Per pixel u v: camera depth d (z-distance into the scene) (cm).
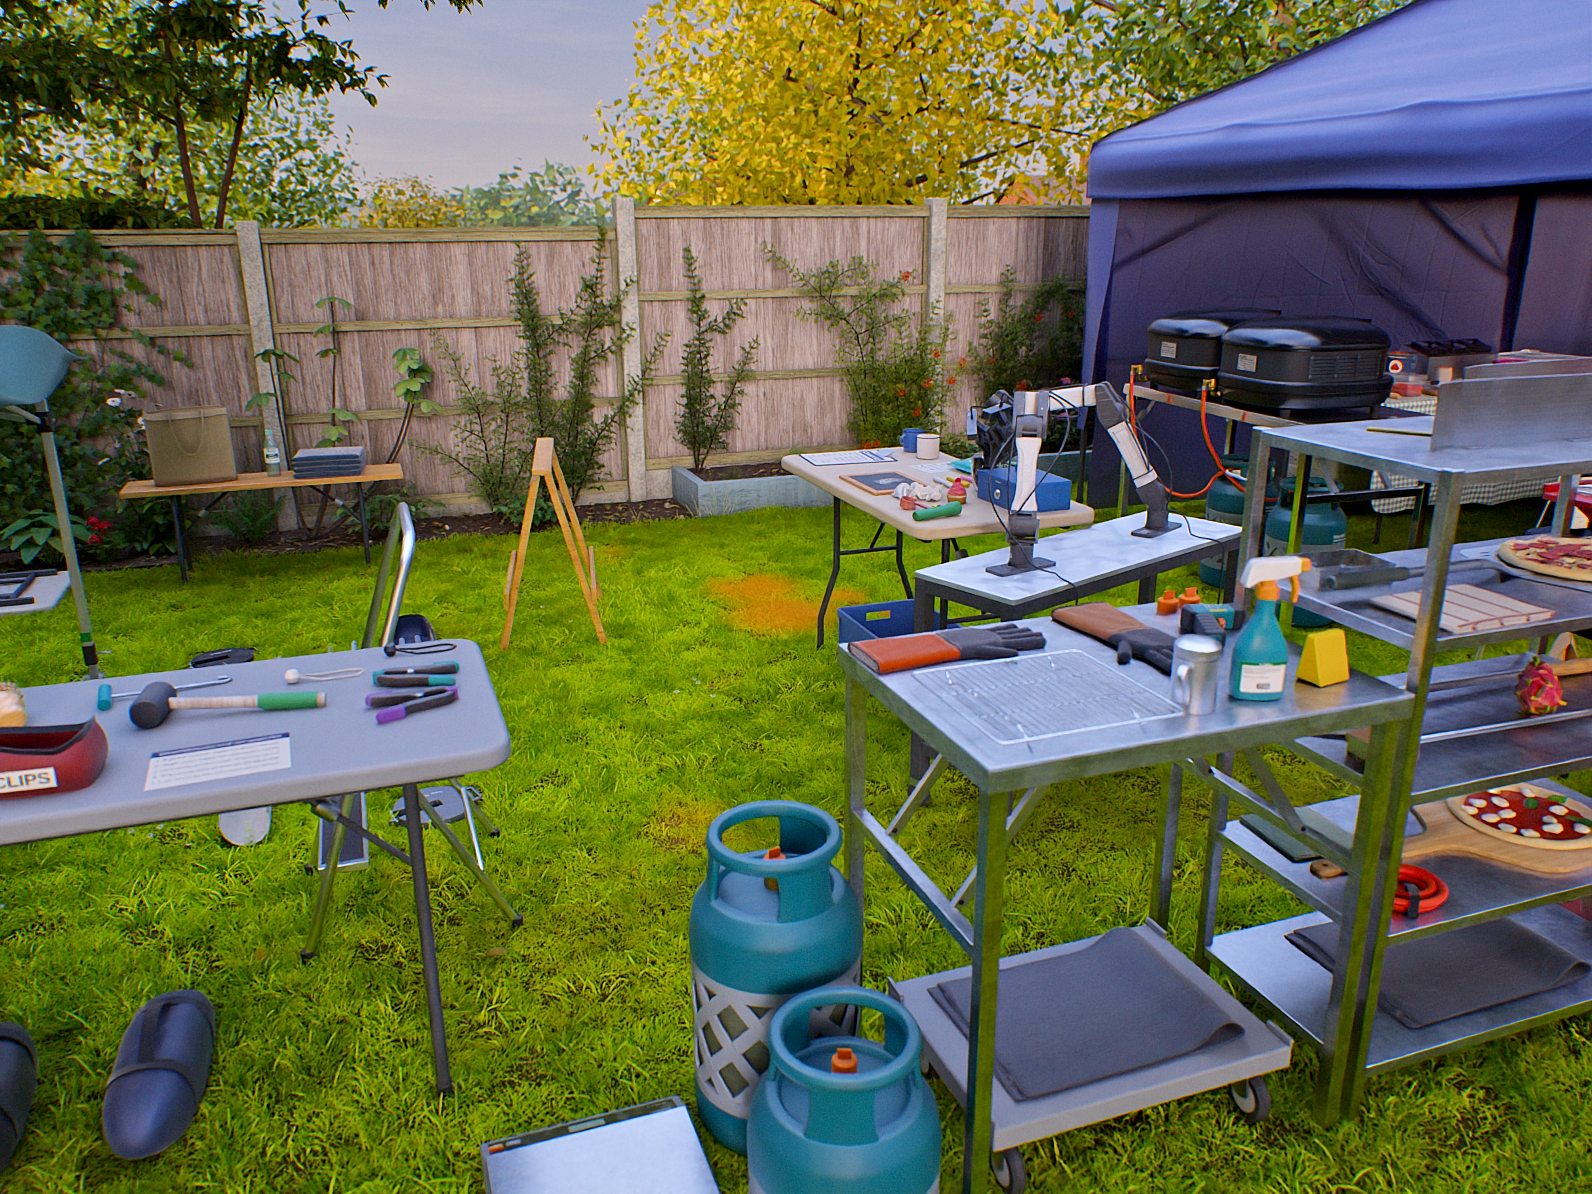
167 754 195.5
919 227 724.8
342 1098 223.4
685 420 686.3
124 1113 206.1
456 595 526.9
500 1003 250.5
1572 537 248.6
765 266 698.9
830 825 206.3
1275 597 181.4
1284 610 462.2
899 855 202.2
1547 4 466.6
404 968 262.3
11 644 466.9
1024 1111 196.5
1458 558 233.7
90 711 213.5
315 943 264.5
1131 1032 213.7
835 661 443.9
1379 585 216.7
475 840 284.5
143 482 547.7
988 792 164.1
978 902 172.9
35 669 440.8
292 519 642.8
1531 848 231.0
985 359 736.8
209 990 253.9
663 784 346.0
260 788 185.7
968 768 168.9
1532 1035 237.4
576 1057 231.4
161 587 539.4
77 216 657.8
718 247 686.2
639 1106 217.0
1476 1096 220.9
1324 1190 201.3
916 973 259.2
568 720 392.7
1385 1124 214.9
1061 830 321.6
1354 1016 210.5
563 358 674.0
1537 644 258.7
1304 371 450.2
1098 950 236.1
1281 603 463.5
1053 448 764.5
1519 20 468.1
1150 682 193.4
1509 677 240.1
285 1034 240.4
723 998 200.6
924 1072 226.5
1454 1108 218.1
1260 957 244.9
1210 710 180.8
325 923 278.2
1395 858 199.2
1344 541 474.8
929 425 721.5
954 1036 214.8
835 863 303.7
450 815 327.2
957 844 314.4
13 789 179.1
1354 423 223.8
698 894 208.0
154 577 552.7
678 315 689.7
